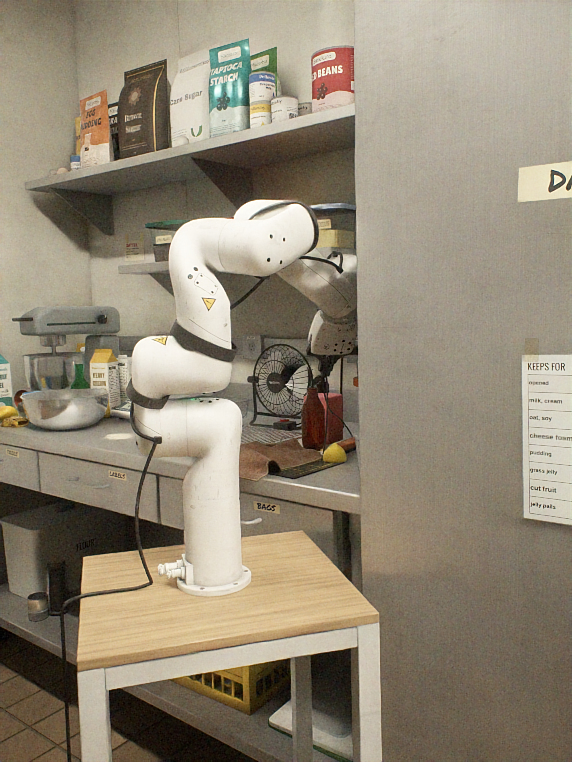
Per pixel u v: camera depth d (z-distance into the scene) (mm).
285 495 1438
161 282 2365
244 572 1176
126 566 1247
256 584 1150
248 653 987
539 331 933
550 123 898
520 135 923
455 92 974
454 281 1002
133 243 2729
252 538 1375
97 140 2423
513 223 940
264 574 1191
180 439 1091
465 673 1057
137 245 2715
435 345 1031
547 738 987
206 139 2018
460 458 1025
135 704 2225
